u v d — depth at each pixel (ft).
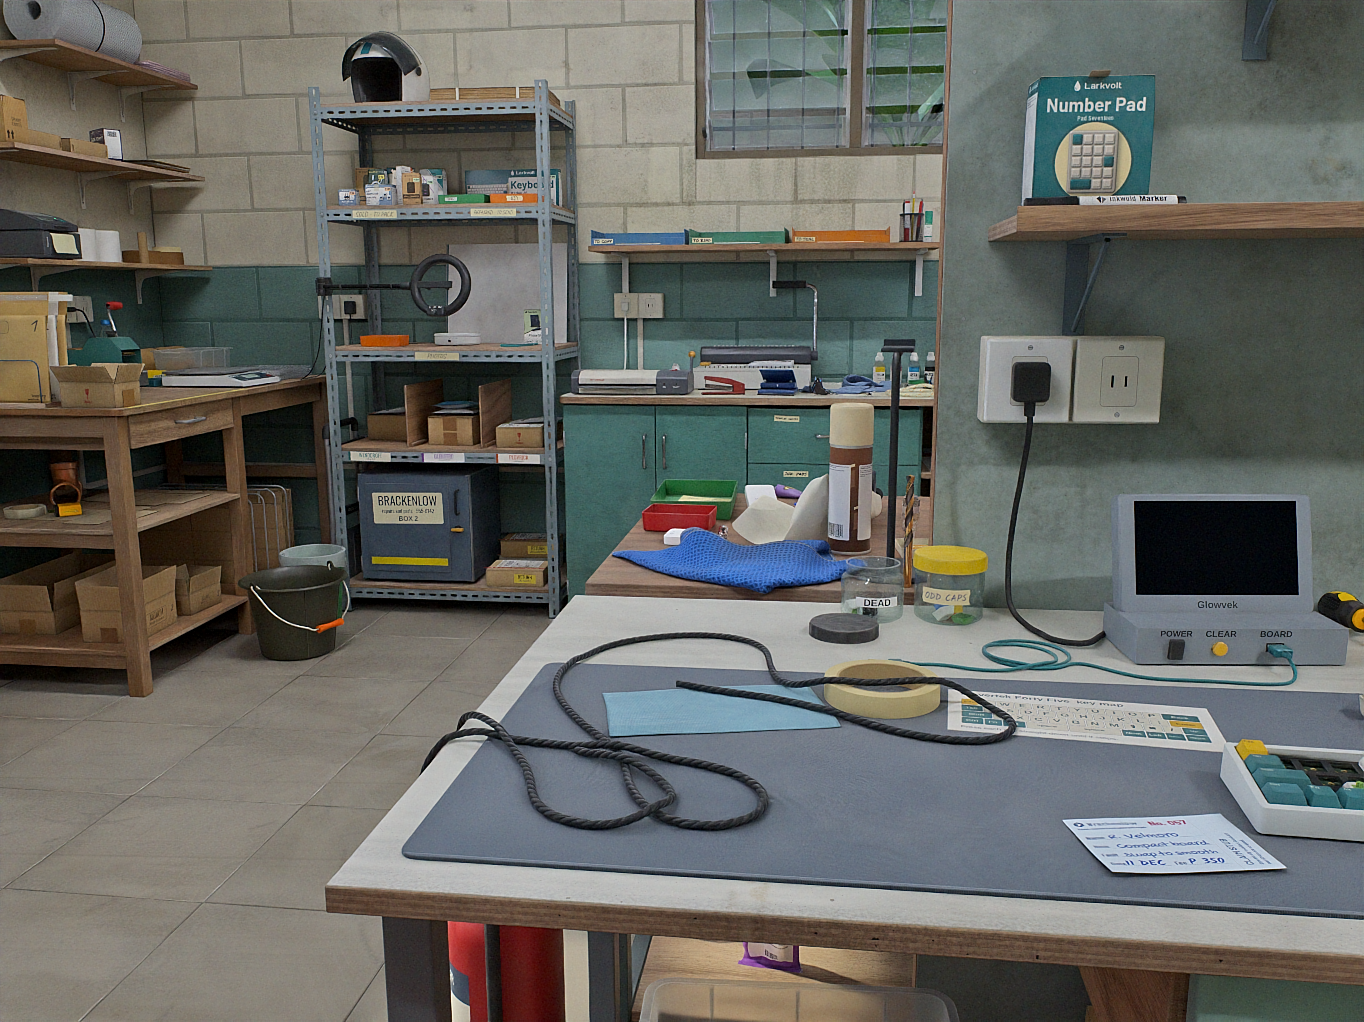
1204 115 3.656
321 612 11.216
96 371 9.621
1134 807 2.441
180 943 6.322
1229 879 2.140
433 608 13.072
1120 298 3.794
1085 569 3.978
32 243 10.828
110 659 10.205
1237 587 3.539
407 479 12.662
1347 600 3.716
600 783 2.575
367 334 13.741
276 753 8.947
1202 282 3.751
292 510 13.704
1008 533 3.990
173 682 10.606
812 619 3.755
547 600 12.610
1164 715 2.966
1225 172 3.679
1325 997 1.974
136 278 13.514
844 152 12.670
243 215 13.667
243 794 8.216
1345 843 2.277
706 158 12.881
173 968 6.087
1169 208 3.148
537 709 3.037
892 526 4.387
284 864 7.196
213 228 13.748
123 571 9.993
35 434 9.888
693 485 6.246
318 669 10.955
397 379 13.798
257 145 13.488
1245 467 3.842
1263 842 2.283
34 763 8.779
